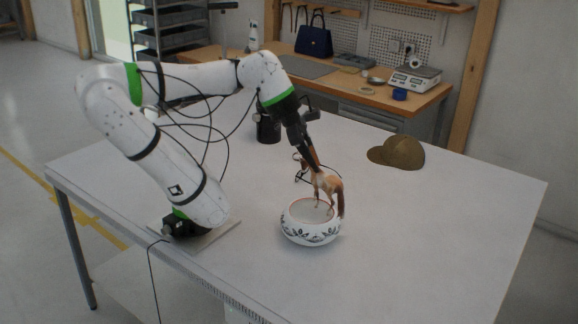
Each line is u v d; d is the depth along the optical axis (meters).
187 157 1.390
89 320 2.242
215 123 2.252
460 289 1.285
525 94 2.783
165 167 1.097
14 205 3.097
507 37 2.720
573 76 2.556
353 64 3.165
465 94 2.951
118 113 0.973
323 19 3.305
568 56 2.532
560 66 2.583
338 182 1.253
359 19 3.345
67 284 2.456
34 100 4.854
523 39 2.663
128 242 2.800
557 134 2.744
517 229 1.546
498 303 1.237
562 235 2.952
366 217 1.590
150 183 1.743
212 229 1.482
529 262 2.729
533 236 2.964
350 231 1.517
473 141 3.138
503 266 1.375
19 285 2.425
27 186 3.320
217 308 2.064
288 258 1.389
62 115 4.504
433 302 1.239
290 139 1.234
